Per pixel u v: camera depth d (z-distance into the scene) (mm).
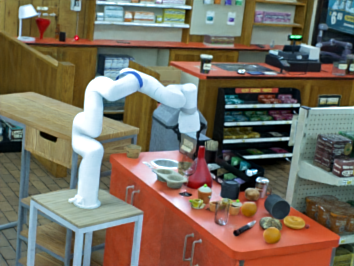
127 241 4194
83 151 3363
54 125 4385
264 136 7263
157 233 3863
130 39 8621
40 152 4390
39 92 6760
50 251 4459
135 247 3489
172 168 4203
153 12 8662
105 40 8399
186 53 8670
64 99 6262
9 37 7510
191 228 3548
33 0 7955
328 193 4004
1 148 6925
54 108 4778
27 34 8031
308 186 3920
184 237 3611
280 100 7226
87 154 3348
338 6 9075
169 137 6130
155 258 3893
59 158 4282
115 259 4350
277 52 7739
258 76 7149
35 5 7981
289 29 9663
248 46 9209
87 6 8266
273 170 7346
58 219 3331
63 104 4907
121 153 4380
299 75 7425
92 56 8117
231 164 4167
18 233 4645
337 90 7712
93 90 3330
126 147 4311
